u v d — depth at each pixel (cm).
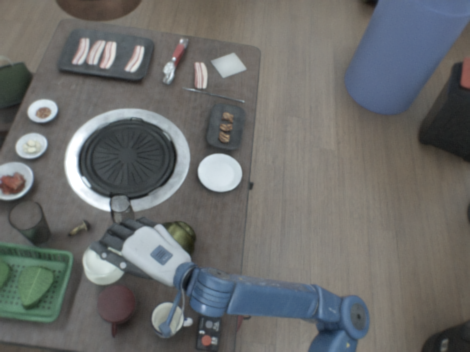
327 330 110.7
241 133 145.9
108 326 111.9
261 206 217.3
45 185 129.4
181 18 278.6
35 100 144.4
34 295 110.4
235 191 136.9
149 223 98.3
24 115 140.8
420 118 262.1
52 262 117.6
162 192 133.1
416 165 243.4
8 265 114.2
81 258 119.8
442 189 237.5
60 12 267.9
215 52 166.4
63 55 153.7
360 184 231.8
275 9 295.3
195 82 156.4
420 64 223.1
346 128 250.0
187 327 114.4
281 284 99.7
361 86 251.5
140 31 167.0
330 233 214.8
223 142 144.3
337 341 103.8
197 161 140.6
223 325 115.9
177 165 138.6
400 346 191.1
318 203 222.5
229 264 124.7
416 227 223.0
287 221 215.1
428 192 235.2
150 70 157.5
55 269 117.0
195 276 89.6
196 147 143.3
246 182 139.1
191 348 111.9
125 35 162.1
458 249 219.8
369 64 238.4
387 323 195.6
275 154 234.3
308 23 292.4
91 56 155.6
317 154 238.0
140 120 146.6
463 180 242.6
